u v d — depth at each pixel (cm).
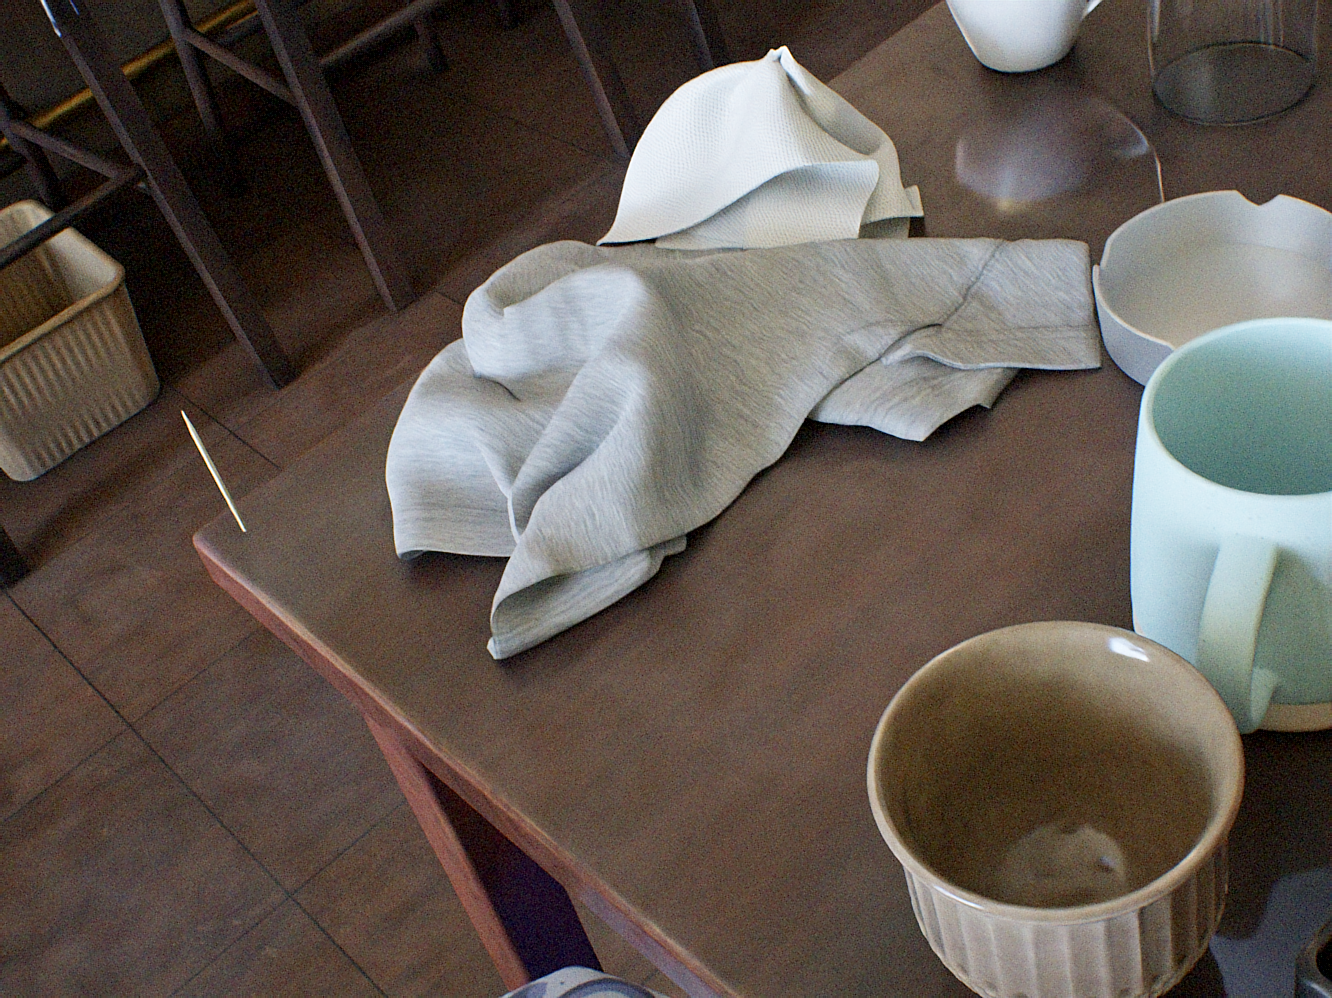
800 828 54.8
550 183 223.3
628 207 81.8
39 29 225.8
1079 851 50.4
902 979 50.1
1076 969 43.0
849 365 68.4
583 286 70.8
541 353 71.0
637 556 63.7
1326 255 67.6
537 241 214.0
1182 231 70.2
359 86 256.0
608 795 57.5
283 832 153.2
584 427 66.4
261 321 199.2
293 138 248.7
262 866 150.9
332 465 73.9
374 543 69.5
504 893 85.4
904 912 51.7
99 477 198.7
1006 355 68.2
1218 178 74.6
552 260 76.5
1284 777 52.1
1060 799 50.7
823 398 67.9
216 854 153.0
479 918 88.5
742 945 52.1
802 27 238.6
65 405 198.8
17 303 218.8
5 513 197.7
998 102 82.9
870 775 45.1
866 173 76.9
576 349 71.0
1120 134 78.7
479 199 224.4
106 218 241.6
